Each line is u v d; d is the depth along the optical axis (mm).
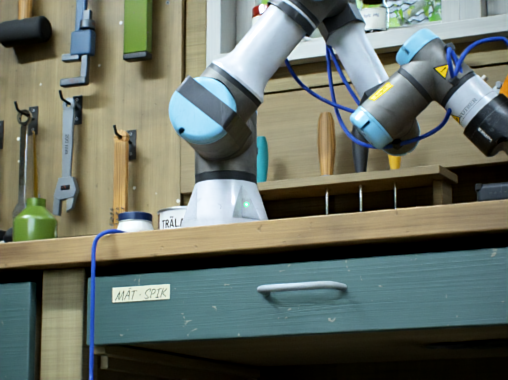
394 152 2146
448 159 2556
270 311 2000
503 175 2605
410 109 2014
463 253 1898
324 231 1975
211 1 2841
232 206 2134
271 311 2000
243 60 2069
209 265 2158
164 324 2066
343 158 2641
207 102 2044
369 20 2675
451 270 1901
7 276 2263
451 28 2587
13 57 3003
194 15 2852
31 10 2970
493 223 1877
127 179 2795
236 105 2058
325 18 2147
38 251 2164
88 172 2878
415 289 1918
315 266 1984
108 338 2101
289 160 2686
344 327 1951
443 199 2521
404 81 2012
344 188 2601
